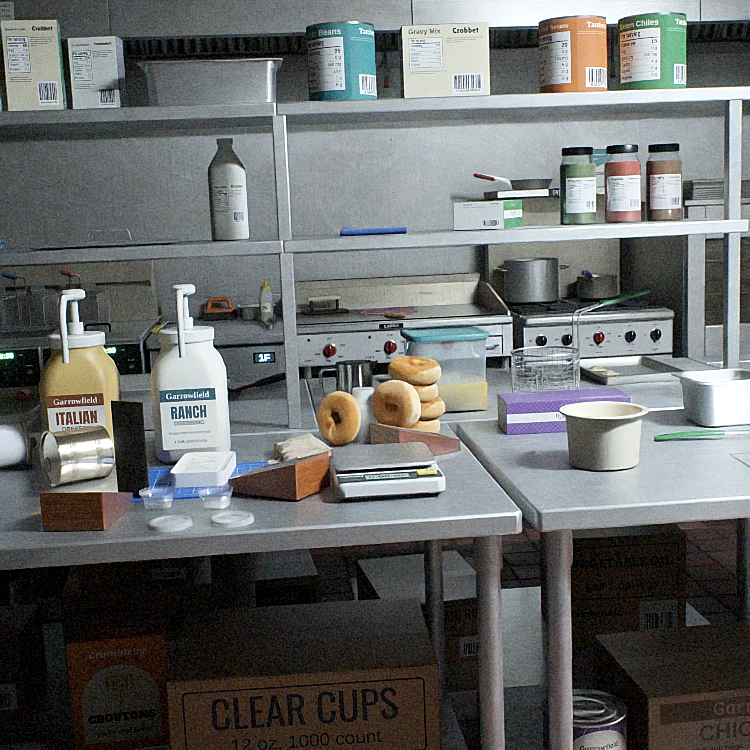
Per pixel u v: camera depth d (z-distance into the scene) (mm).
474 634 2878
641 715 2162
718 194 4766
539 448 2248
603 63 2596
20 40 2437
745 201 4600
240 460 2253
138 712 2322
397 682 2052
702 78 5425
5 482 2150
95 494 1781
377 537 1783
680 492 1876
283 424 2608
